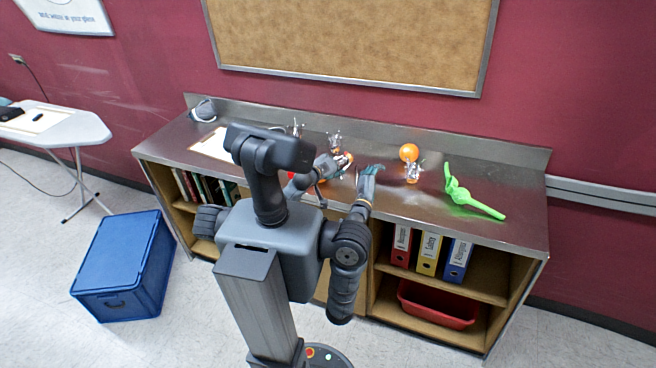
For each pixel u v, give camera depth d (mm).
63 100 2530
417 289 1852
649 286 1476
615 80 1061
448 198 1249
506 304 1348
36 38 2182
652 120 1095
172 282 2150
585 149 1225
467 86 1259
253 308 731
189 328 1904
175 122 1846
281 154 652
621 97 1082
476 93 1253
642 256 1398
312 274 777
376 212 1229
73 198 2872
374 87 1430
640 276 1460
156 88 1998
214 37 1587
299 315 1919
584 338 1684
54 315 2011
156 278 2026
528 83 1176
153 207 2709
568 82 1116
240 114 1815
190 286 2119
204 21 1572
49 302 2084
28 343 1899
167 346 1827
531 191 1243
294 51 1463
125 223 2133
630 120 1112
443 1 1118
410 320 1725
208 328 1898
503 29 1106
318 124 1641
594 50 1034
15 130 2019
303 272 764
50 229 2595
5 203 2889
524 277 1192
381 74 1367
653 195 1205
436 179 1334
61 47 2135
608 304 1620
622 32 991
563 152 1268
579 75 1090
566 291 1676
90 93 2318
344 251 772
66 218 2646
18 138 1944
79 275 1837
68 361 1793
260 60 1562
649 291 1492
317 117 1617
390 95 1423
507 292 1388
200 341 1841
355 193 1306
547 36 1062
